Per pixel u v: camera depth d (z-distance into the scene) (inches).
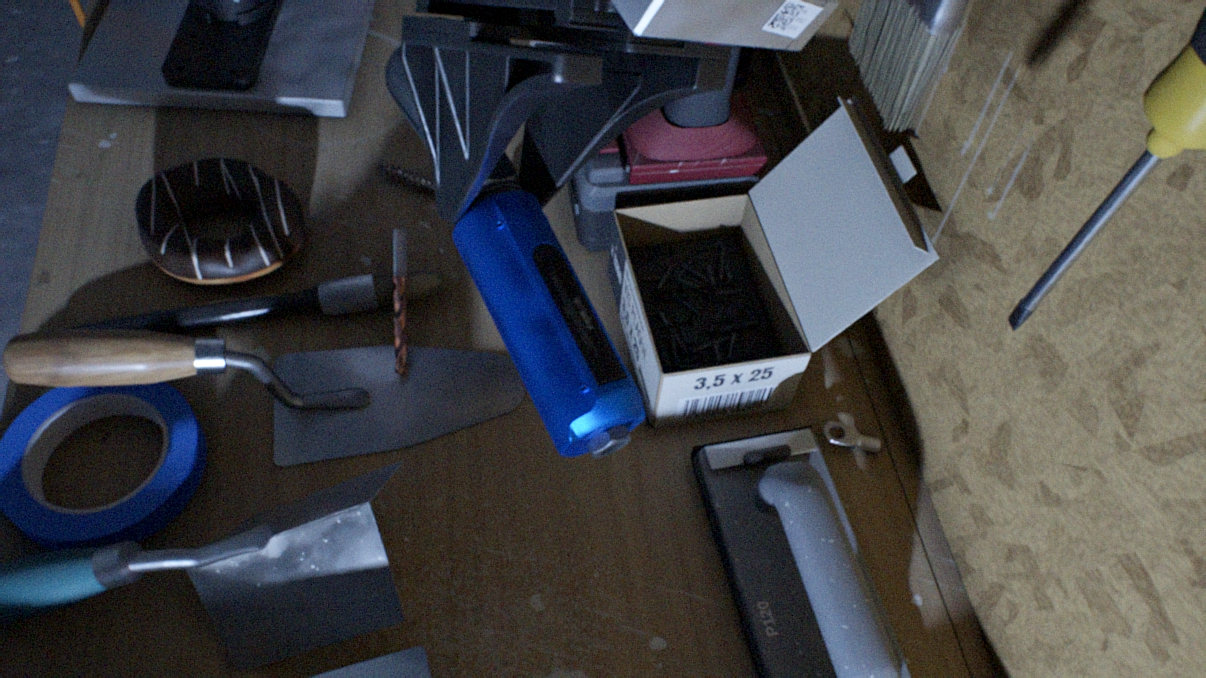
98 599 21.66
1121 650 17.44
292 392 24.26
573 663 21.47
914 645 22.14
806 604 21.91
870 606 19.88
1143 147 15.62
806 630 21.57
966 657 22.06
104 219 27.76
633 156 25.96
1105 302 16.93
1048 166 18.15
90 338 21.24
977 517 22.08
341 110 30.34
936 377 23.37
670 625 22.07
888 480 24.49
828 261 23.60
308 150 29.75
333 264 27.33
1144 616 16.73
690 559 23.00
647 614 22.19
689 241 27.18
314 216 28.28
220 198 27.53
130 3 32.11
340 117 30.63
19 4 79.66
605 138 16.90
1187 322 15.05
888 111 19.55
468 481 23.80
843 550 20.49
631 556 22.95
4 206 67.62
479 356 25.82
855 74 26.22
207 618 21.56
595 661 21.52
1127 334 16.44
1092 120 16.79
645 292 26.07
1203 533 15.16
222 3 30.67
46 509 21.88
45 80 74.86
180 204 27.08
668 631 21.99
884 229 22.51
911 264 21.74
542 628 21.87
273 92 30.13
